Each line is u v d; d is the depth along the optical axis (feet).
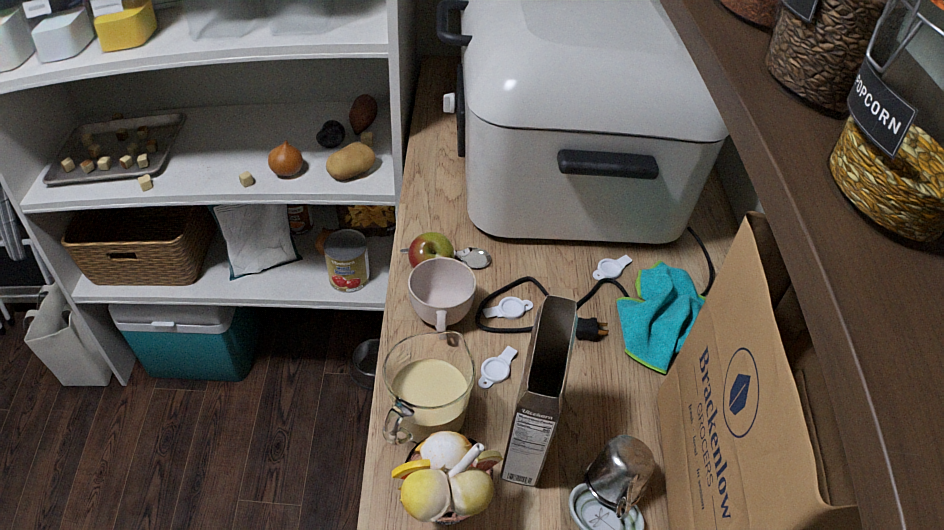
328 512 5.581
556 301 2.225
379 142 4.446
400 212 3.368
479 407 2.698
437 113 3.918
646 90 2.486
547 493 2.482
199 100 4.739
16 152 4.015
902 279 1.003
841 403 0.932
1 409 6.088
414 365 2.583
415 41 4.209
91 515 5.466
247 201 4.181
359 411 6.166
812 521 1.368
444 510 2.085
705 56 1.507
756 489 1.659
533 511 2.439
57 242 4.786
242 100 4.753
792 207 1.106
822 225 1.071
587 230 3.129
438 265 2.926
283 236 4.989
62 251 4.881
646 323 2.842
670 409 2.530
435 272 2.957
